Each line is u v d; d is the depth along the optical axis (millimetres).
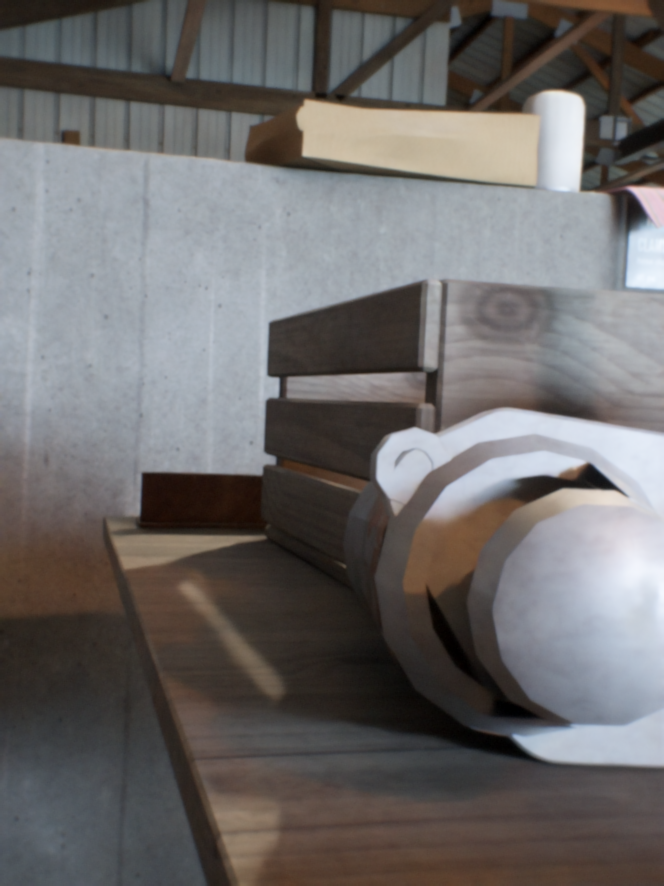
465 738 321
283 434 696
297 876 224
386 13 7847
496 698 288
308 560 641
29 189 1202
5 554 1215
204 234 1245
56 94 7445
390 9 7851
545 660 231
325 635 451
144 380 1238
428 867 231
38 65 7316
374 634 457
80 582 1234
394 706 351
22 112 7400
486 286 471
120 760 1253
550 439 299
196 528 793
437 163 1285
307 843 241
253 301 1260
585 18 6029
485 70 12741
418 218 1298
